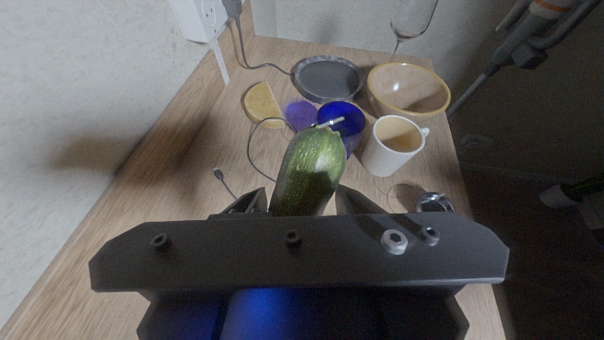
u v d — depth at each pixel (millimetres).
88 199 246
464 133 1204
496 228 1250
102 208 253
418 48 857
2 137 170
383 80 483
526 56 631
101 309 270
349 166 400
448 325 64
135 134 294
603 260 1176
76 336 248
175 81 353
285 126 447
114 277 50
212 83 447
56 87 199
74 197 231
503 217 1288
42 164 198
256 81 522
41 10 180
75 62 210
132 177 287
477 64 870
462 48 828
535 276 1119
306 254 53
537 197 1370
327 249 53
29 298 201
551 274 1128
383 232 57
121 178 272
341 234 57
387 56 603
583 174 1320
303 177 108
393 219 60
